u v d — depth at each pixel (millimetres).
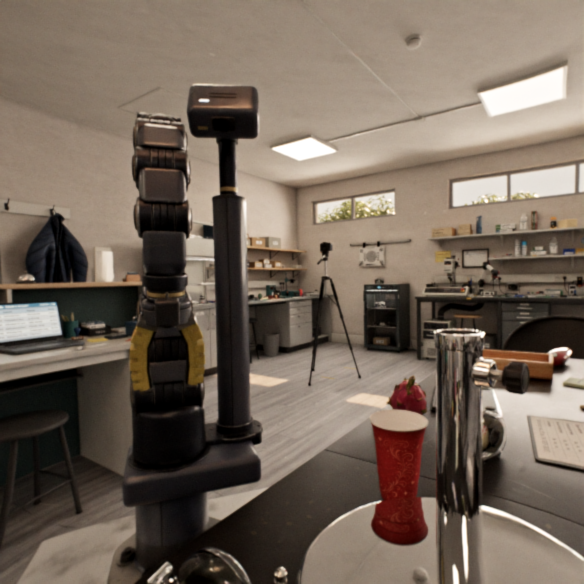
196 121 536
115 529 675
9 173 3323
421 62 2841
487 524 430
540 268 4685
